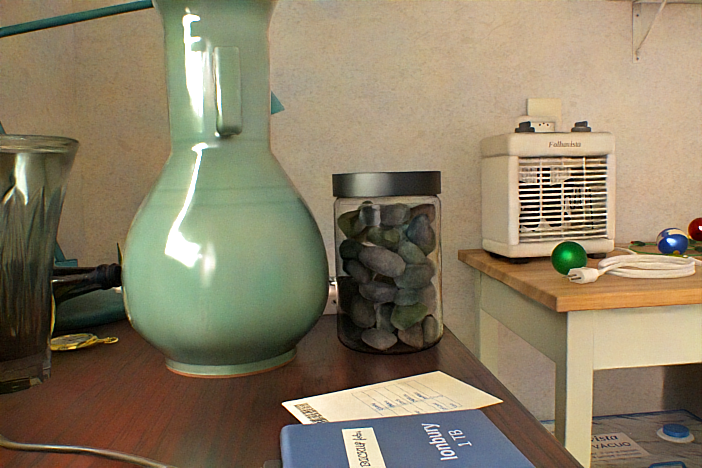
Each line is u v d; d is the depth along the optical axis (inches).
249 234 16.41
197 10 16.83
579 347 34.56
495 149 45.41
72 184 49.65
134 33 51.04
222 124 16.37
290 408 14.95
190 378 17.47
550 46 53.95
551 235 48.72
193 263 16.03
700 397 58.47
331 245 54.12
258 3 17.46
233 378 17.39
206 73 17.04
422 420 12.65
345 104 53.02
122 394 16.26
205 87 17.09
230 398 15.80
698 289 33.58
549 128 54.59
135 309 16.91
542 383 56.97
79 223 50.96
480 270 47.14
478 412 12.97
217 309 16.05
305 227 17.78
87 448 12.58
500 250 45.40
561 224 44.79
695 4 54.63
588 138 44.23
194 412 14.89
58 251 25.58
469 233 55.01
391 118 53.45
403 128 53.62
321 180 53.49
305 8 51.96
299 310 17.21
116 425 14.17
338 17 52.25
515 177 43.45
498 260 46.61
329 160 53.38
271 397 15.80
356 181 18.67
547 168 47.44
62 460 12.38
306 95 52.68
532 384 56.90
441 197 54.48
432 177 18.99
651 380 57.85
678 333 35.23
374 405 14.99
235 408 15.10
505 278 41.31
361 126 53.32
